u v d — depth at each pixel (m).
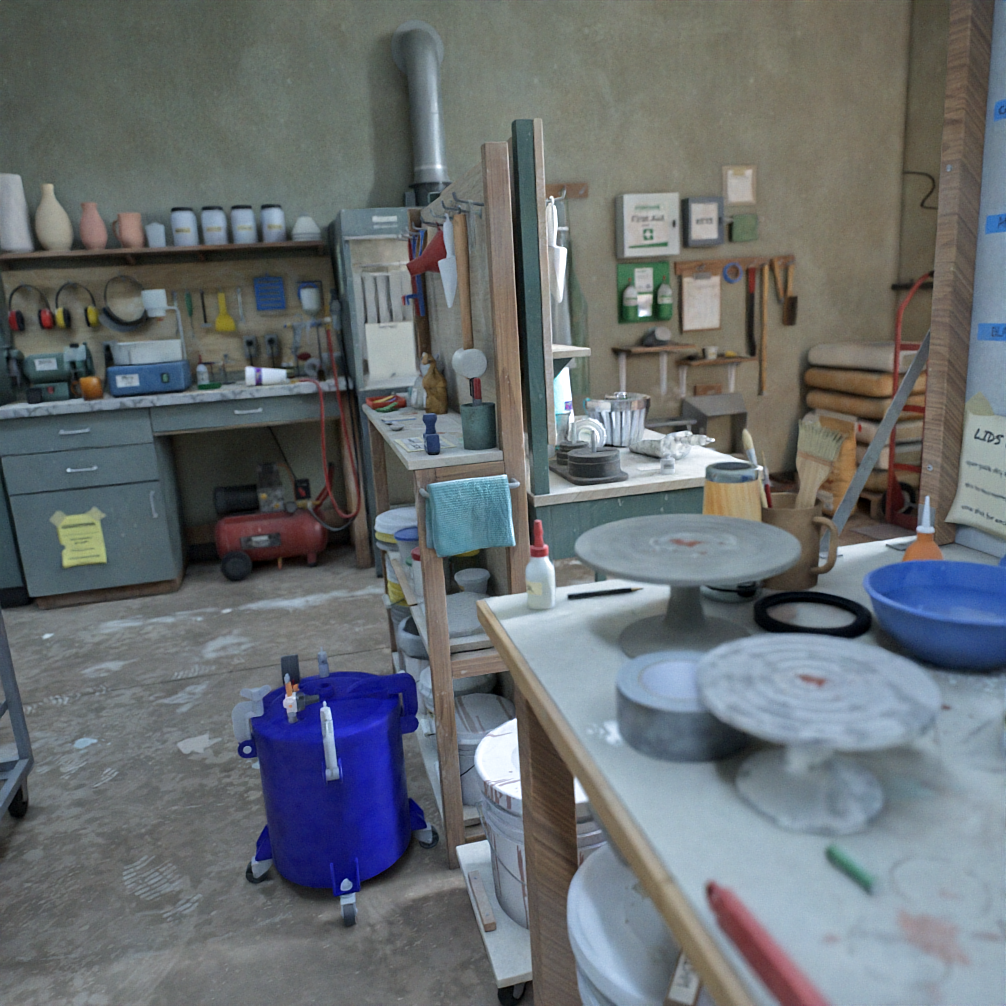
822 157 4.462
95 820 2.020
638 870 0.617
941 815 0.630
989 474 1.163
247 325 3.916
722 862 0.594
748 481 1.041
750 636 0.952
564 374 2.529
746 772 0.681
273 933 1.615
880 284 4.716
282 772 1.606
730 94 4.263
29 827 2.008
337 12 3.737
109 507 3.493
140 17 3.555
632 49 4.093
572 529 1.678
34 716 2.581
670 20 4.108
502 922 1.479
